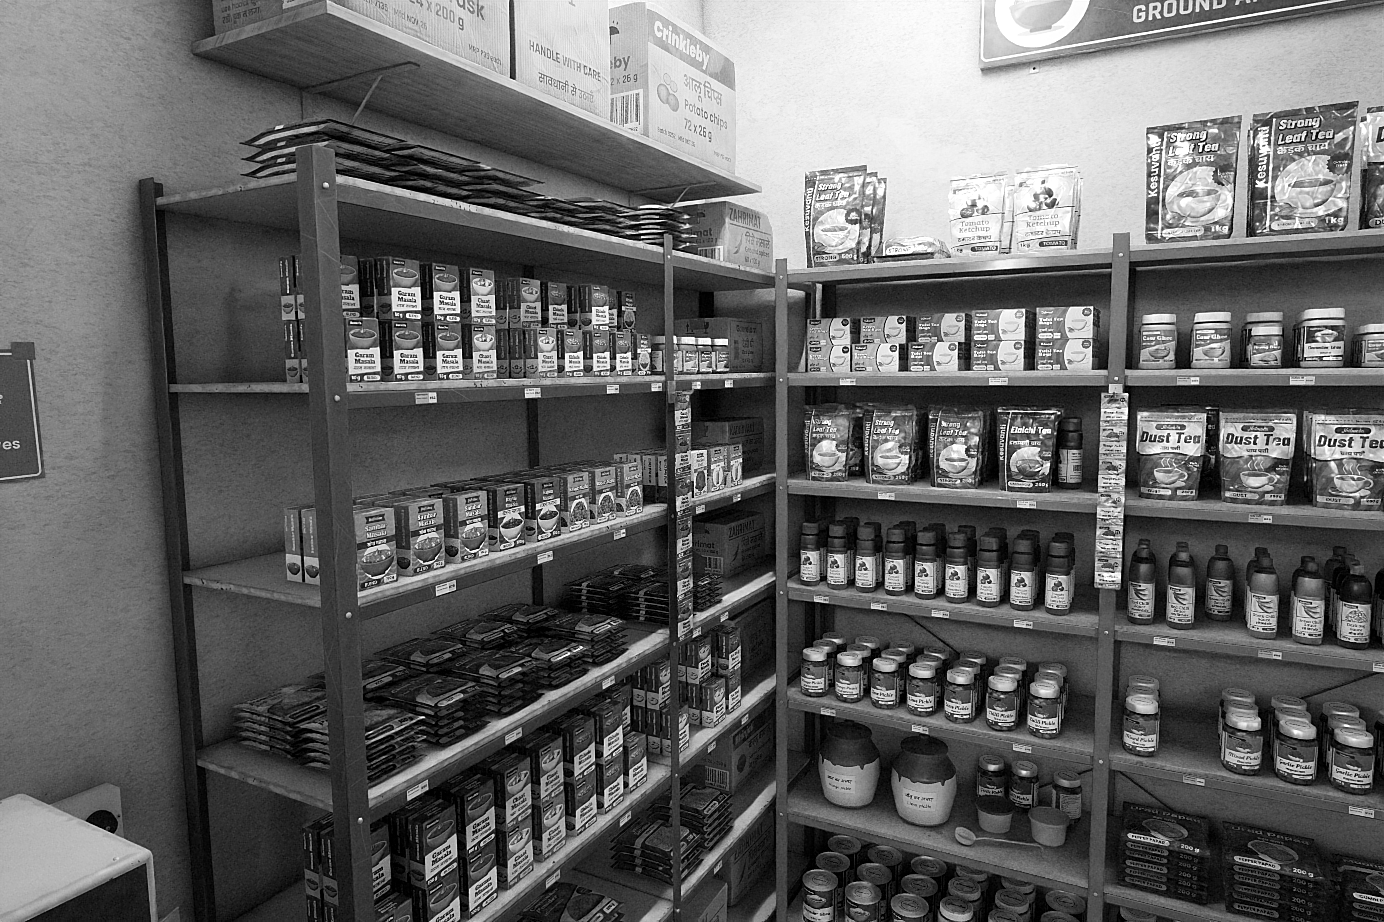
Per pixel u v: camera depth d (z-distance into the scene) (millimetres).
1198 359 1946
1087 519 2428
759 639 2725
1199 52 2196
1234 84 2167
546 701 1624
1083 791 2502
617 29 2037
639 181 2363
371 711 1382
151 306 1332
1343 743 1887
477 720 1514
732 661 2359
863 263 2403
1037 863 2232
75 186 1245
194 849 1420
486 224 1421
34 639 1222
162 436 1351
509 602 2113
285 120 1533
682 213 2038
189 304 1397
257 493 1515
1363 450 1822
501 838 1568
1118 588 2012
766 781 2695
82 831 918
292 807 1601
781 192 2769
